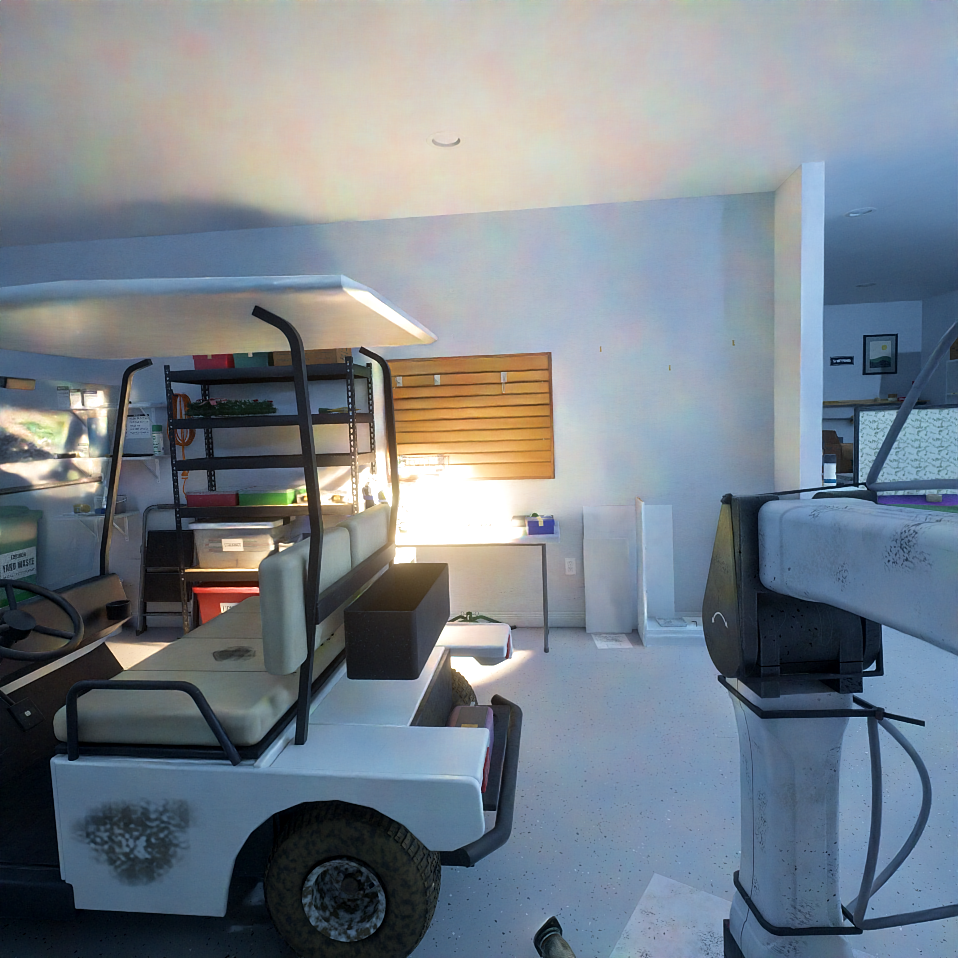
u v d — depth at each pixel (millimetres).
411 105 2716
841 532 321
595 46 2332
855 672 396
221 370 3932
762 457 4063
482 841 1644
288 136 2964
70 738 1577
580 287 4097
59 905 1609
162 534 4466
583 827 2176
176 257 4375
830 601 334
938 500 4668
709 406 4072
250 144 3033
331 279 1436
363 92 2597
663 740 2741
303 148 3096
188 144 3010
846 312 8234
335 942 1596
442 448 4266
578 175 3561
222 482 4477
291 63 2373
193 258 4362
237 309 1624
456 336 4211
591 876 1942
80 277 4463
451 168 3401
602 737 2786
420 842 1602
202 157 3158
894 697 3073
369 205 3927
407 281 4215
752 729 420
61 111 2664
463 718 1970
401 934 1560
